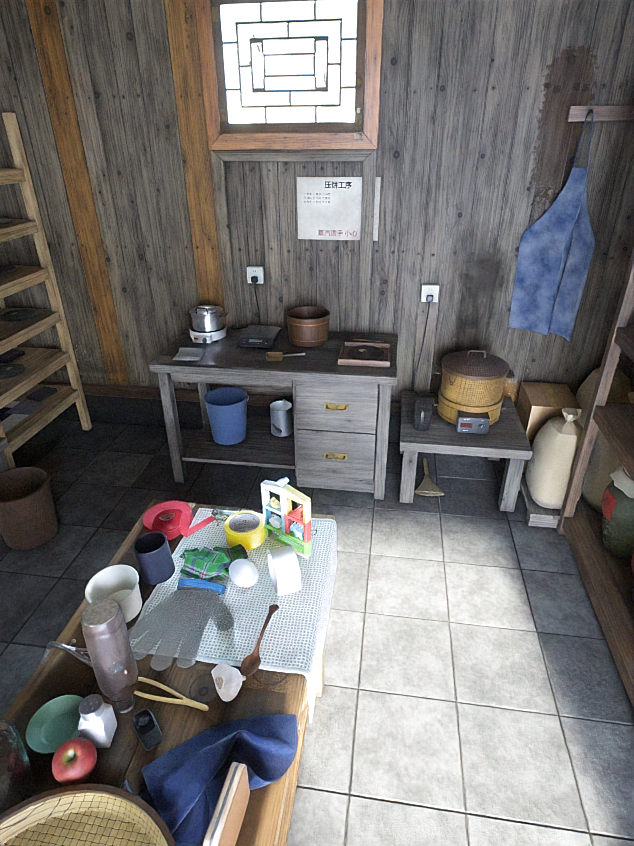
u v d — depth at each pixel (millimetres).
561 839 1447
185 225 2842
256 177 2673
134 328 3184
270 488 1322
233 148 2603
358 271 2823
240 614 1202
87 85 2587
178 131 2624
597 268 2642
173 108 2578
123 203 2835
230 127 2560
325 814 1504
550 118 2371
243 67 2438
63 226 2945
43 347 3343
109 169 2762
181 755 927
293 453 2892
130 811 839
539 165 2466
